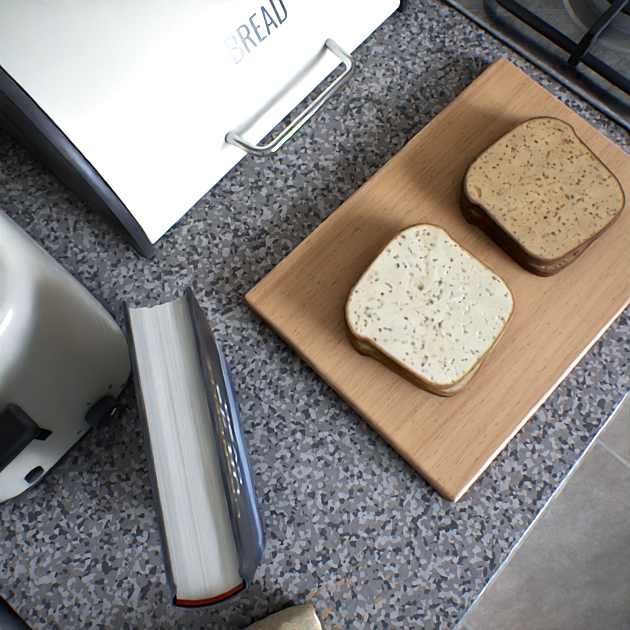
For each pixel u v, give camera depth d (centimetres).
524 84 53.5
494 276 46.1
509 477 46.0
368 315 45.1
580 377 48.3
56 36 38.7
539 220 47.4
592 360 48.6
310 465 46.0
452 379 43.9
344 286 48.1
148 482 45.4
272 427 46.7
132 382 47.5
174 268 50.1
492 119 52.5
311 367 47.4
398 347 44.4
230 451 30.7
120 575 43.7
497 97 53.1
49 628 42.6
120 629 42.7
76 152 40.1
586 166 48.9
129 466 45.7
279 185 52.4
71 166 40.5
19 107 37.9
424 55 56.3
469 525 45.0
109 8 39.7
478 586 43.9
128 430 46.5
